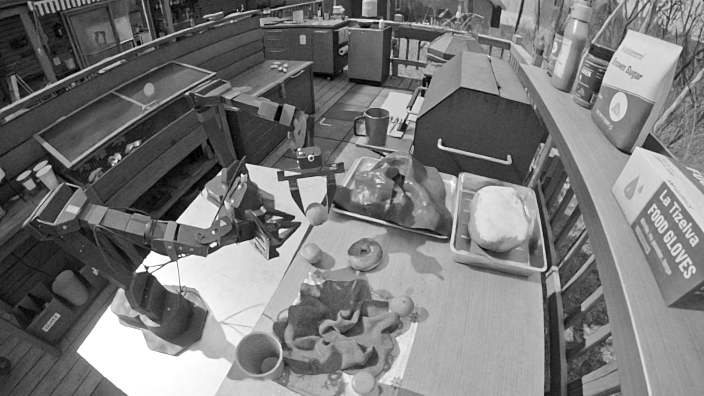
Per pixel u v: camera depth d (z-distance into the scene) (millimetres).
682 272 129
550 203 1654
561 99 454
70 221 321
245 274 747
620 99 304
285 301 602
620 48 312
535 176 800
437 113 1013
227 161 808
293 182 619
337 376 475
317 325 545
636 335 126
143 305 497
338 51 4006
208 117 725
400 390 454
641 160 197
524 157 988
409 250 721
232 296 689
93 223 346
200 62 2227
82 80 4463
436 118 1027
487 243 665
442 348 519
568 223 1316
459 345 521
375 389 391
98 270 420
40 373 905
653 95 247
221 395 423
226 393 427
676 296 129
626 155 308
